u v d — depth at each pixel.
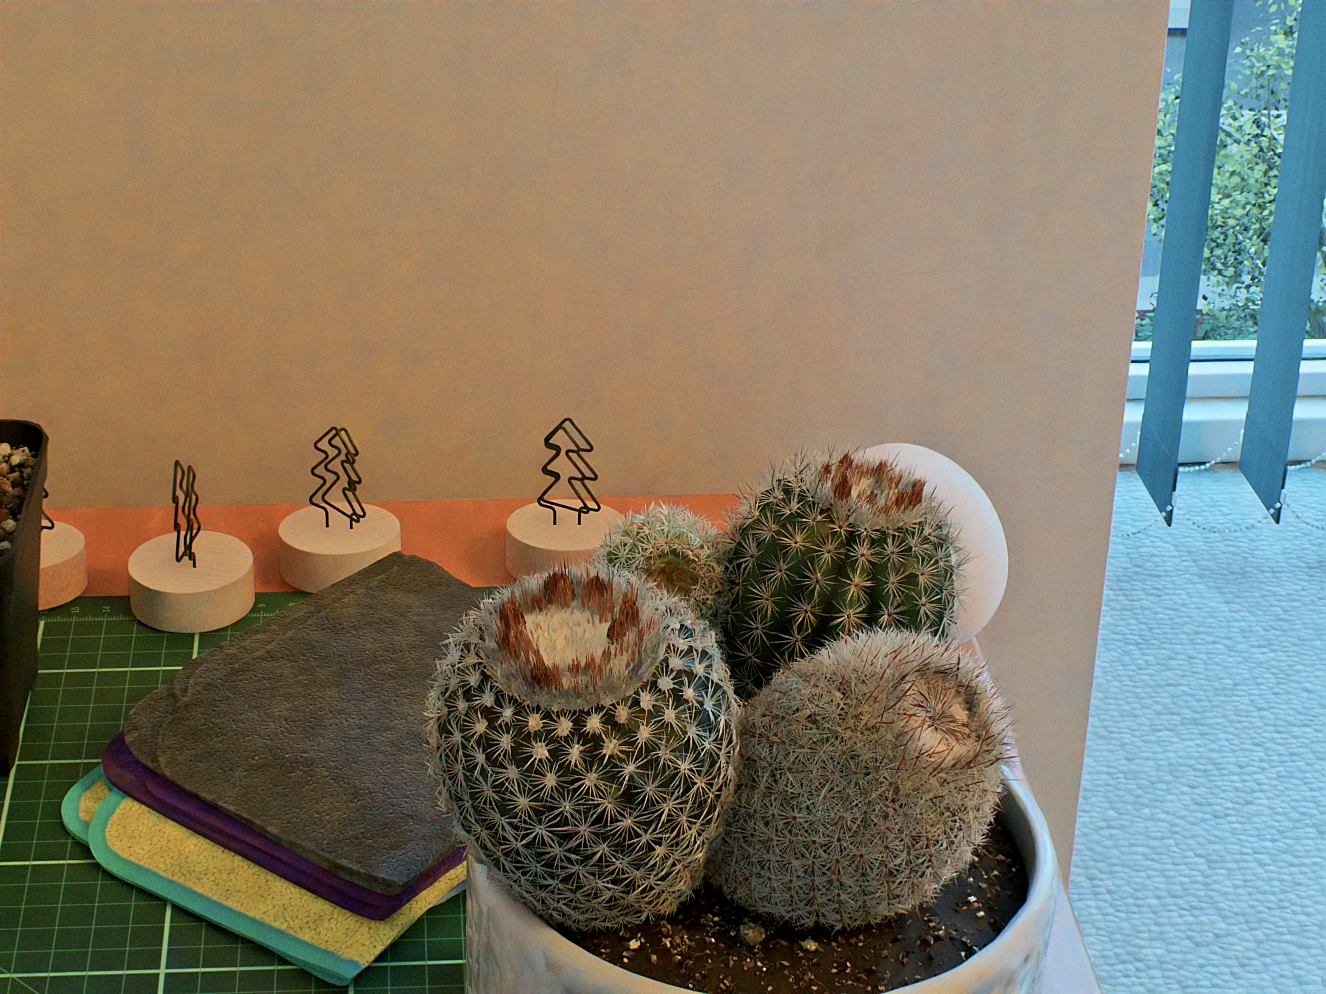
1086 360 1.008
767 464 1.017
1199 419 2.150
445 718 0.567
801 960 0.578
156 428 0.989
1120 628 1.951
